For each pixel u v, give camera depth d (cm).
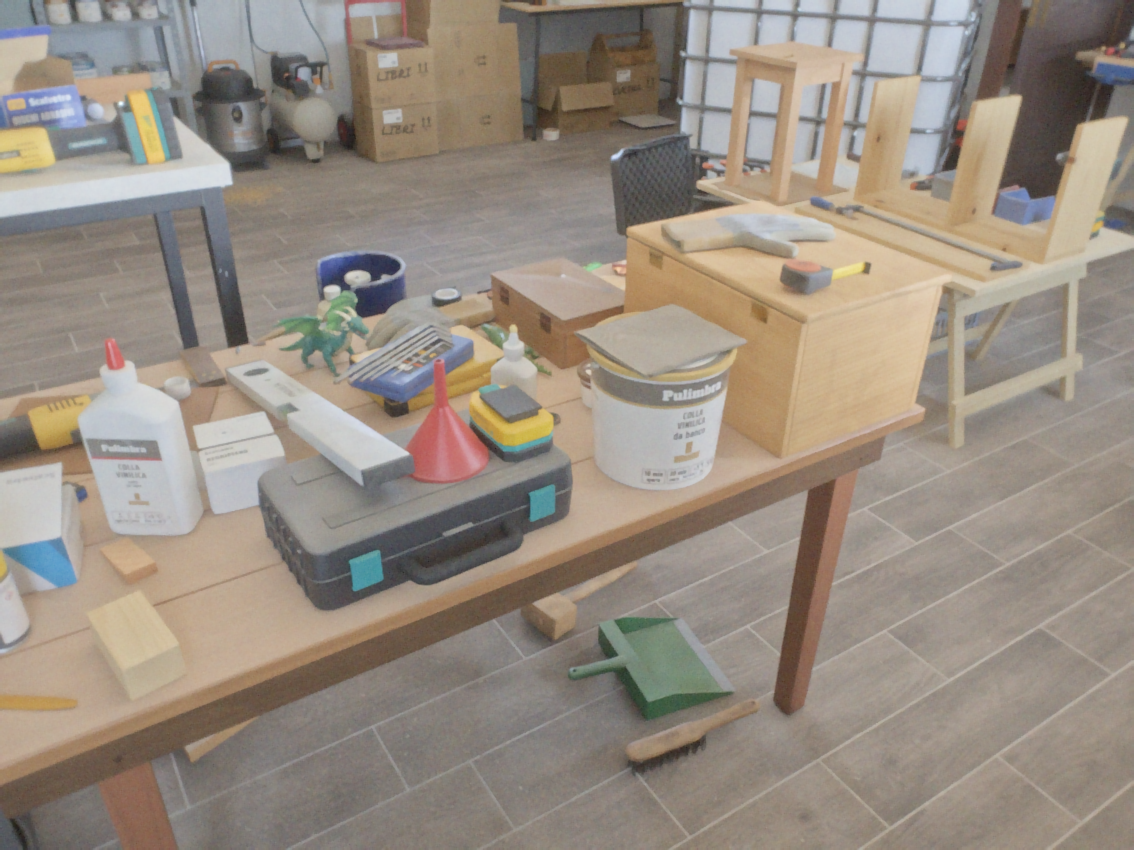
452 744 177.3
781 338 126.5
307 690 108.2
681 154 400.2
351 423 119.6
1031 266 256.3
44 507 107.4
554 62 603.4
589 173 519.2
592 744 177.7
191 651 99.4
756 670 194.8
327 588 102.5
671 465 124.1
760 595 215.3
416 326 161.1
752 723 182.6
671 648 199.6
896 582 219.8
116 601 99.6
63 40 476.3
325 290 180.5
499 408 115.6
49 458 130.6
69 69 181.6
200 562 112.2
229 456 119.8
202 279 377.6
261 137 510.6
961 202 277.5
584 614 209.0
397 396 136.7
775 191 302.4
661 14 661.3
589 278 167.7
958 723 183.2
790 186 318.8
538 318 158.7
